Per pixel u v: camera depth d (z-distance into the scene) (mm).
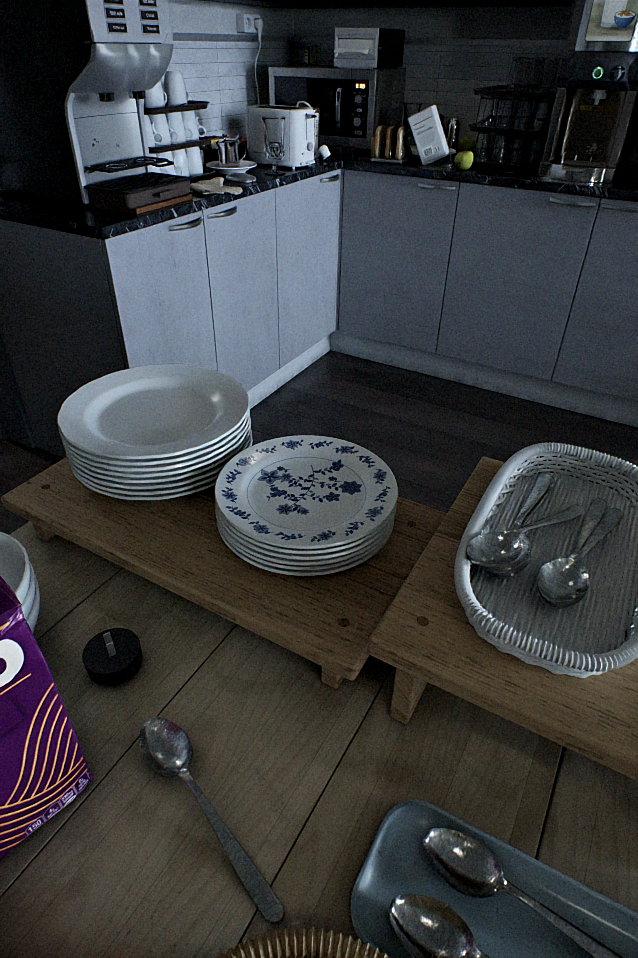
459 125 2555
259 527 560
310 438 685
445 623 478
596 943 386
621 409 2431
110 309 1658
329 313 2755
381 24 2633
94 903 411
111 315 1668
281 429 2391
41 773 423
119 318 1659
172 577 576
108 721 521
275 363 2468
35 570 668
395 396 2628
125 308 1664
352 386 2699
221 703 537
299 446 675
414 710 534
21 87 1565
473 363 2655
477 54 2504
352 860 435
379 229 2497
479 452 2275
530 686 432
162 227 1692
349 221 2545
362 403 2573
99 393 726
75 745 443
